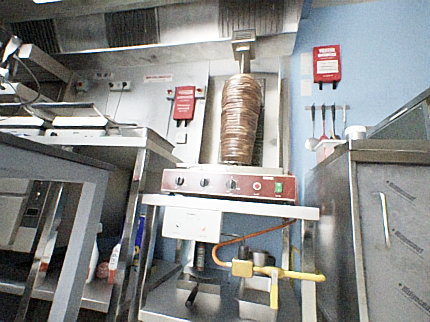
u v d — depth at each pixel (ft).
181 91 5.357
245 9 4.666
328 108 4.590
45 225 2.870
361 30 4.893
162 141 3.431
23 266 3.405
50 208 2.923
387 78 4.498
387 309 1.864
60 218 2.973
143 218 3.998
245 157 3.387
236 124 3.448
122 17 5.286
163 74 5.792
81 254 1.860
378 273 1.936
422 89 4.301
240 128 3.414
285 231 3.983
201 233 2.290
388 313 1.856
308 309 2.013
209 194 2.587
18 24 6.003
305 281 2.073
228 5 4.720
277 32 4.646
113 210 4.350
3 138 1.249
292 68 5.025
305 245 2.151
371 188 2.115
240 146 3.379
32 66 5.408
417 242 1.935
